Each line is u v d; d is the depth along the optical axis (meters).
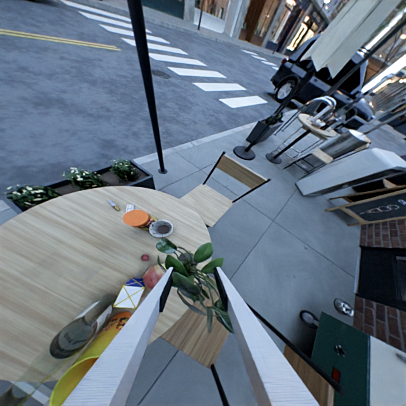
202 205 0.810
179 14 7.526
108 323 0.256
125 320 0.265
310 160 2.186
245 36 11.247
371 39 21.090
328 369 0.691
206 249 0.109
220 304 0.078
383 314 1.060
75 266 0.308
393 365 0.585
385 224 1.692
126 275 0.325
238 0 8.816
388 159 1.132
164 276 0.074
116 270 0.325
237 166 0.608
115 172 0.742
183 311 0.320
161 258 0.366
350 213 1.691
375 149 1.197
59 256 0.309
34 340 0.240
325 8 13.799
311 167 2.265
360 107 3.660
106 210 0.391
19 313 0.251
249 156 1.949
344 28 0.771
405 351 0.865
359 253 1.596
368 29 0.761
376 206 1.491
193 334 0.495
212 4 9.729
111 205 0.392
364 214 1.614
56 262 0.302
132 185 0.804
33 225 0.325
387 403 0.526
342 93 3.660
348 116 3.904
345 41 0.802
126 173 0.745
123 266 0.333
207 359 0.472
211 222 0.766
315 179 1.689
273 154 2.246
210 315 0.060
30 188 0.536
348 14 0.741
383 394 0.546
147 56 0.503
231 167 0.636
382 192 1.496
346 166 1.386
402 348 0.881
